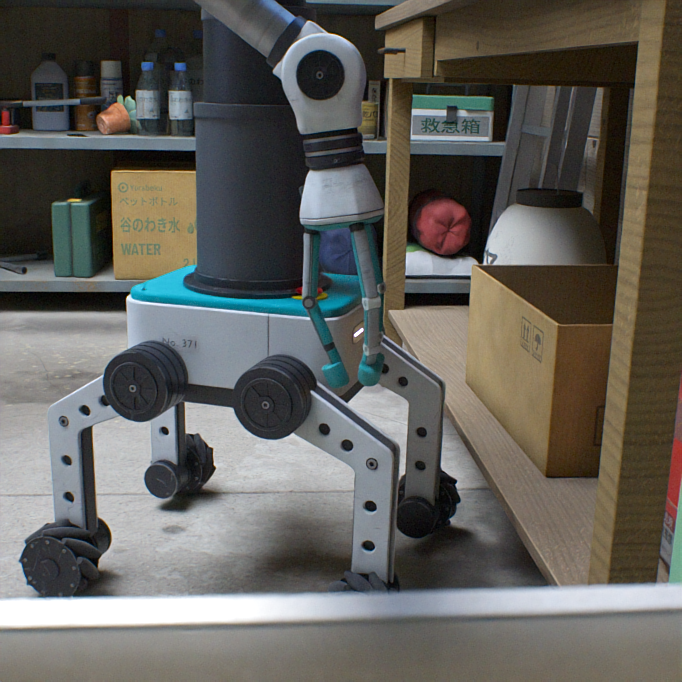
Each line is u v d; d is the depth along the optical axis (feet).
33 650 0.668
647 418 2.645
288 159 3.988
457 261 9.836
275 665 0.688
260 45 3.361
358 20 10.419
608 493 2.753
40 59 10.222
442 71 5.346
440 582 4.505
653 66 2.442
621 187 7.509
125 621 0.674
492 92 10.734
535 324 4.297
